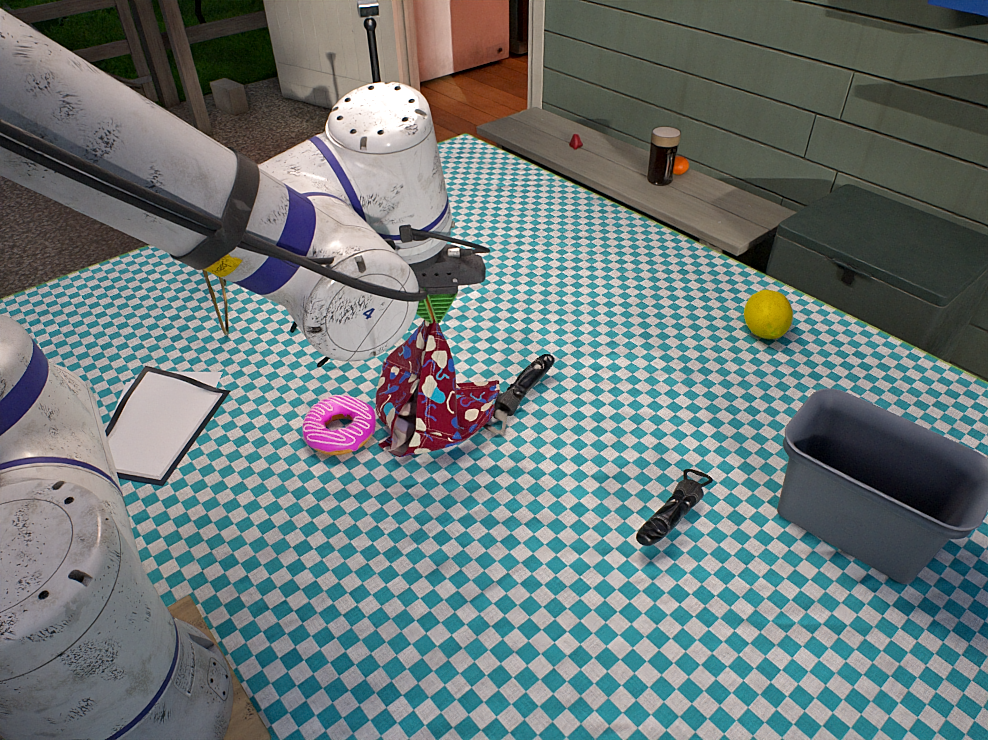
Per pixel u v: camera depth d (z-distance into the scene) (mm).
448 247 831
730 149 2259
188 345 1175
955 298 1583
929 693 708
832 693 712
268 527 888
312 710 712
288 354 1151
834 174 2023
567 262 1344
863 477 866
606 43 2461
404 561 846
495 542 865
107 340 1190
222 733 677
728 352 1131
